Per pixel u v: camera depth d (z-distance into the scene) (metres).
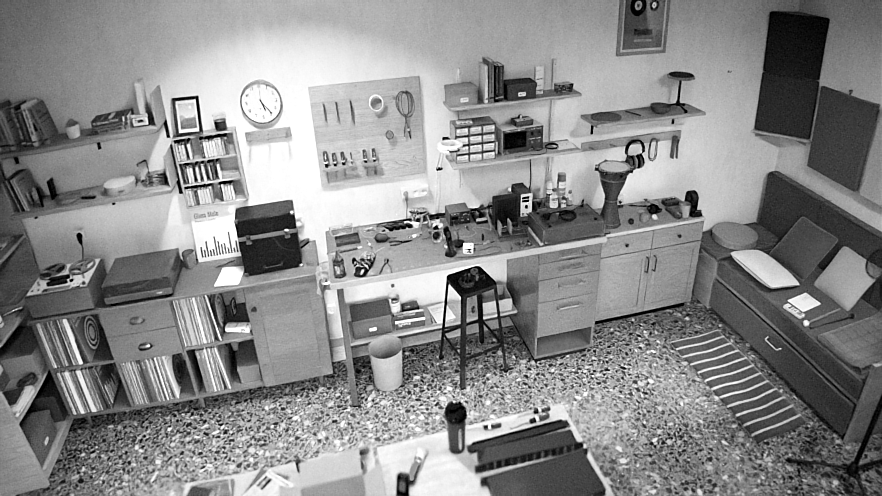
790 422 3.358
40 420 3.229
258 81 3.302
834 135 3.896
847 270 3.688
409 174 3.798
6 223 3.196
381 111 3.576
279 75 3.360
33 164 3.161
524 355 4.067
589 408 3.601
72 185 3.279
